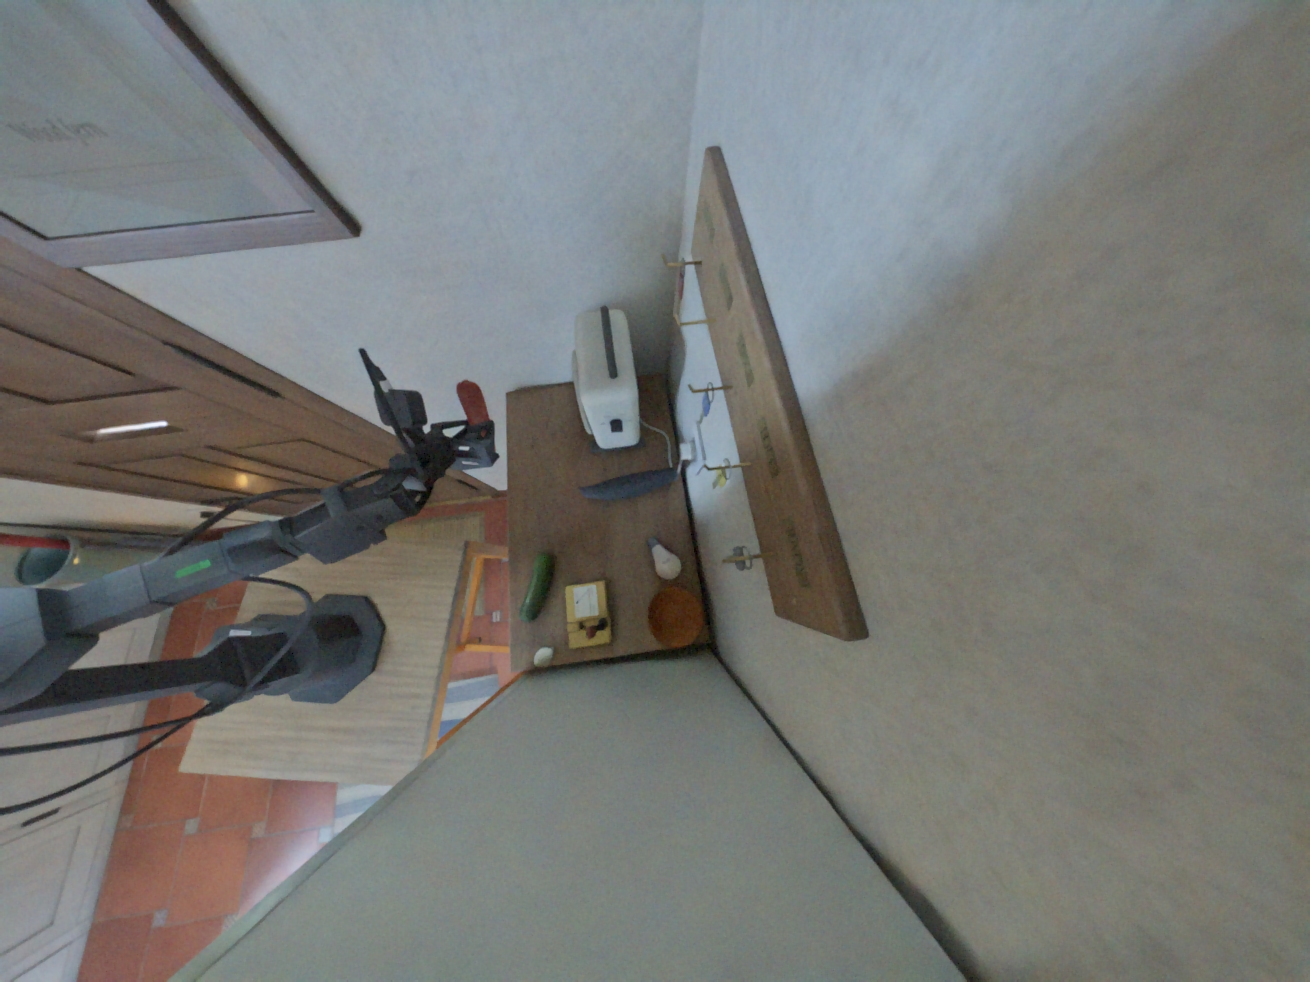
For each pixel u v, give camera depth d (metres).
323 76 0.288
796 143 0.180
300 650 0.499
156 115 0.294
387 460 1.071
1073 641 0.089
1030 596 0.098
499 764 0.324
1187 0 0.060
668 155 0.379
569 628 0.587
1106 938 0.090
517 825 0.238
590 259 0.490
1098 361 0.077
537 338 0.632
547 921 0.167
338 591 0.602
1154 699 0.076
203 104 0.291
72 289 0.430
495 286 0.511
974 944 0.134
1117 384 0.075
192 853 1.238
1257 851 0.065
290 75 0.285
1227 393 0.061
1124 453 0.075
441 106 0.316
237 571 0.282
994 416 0.101
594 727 0.374
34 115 0.284
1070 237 0.079
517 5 0.267
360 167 0.351
